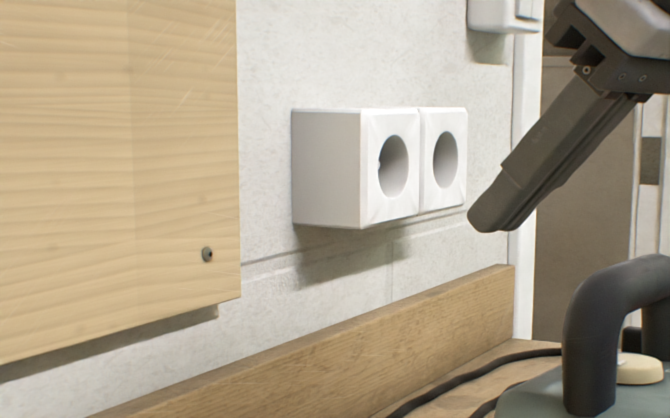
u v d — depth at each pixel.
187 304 0.538
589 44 0.452
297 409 0.628
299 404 0.629
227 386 0.561
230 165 0.559
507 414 0.535
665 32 0.438
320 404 0.652
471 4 0.840
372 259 0.744
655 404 0.521
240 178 0.593
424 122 0.686
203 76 0.531
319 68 0.656
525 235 0.984
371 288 0.747
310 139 0.630
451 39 0.826
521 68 0.945
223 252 0.561
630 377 0.551
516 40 0.942
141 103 0.492
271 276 0.631
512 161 0.515
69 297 0.463
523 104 0.950
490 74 0.903
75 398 0.493
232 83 0.553
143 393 0.536
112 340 0.512
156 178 0.507
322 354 0.648
